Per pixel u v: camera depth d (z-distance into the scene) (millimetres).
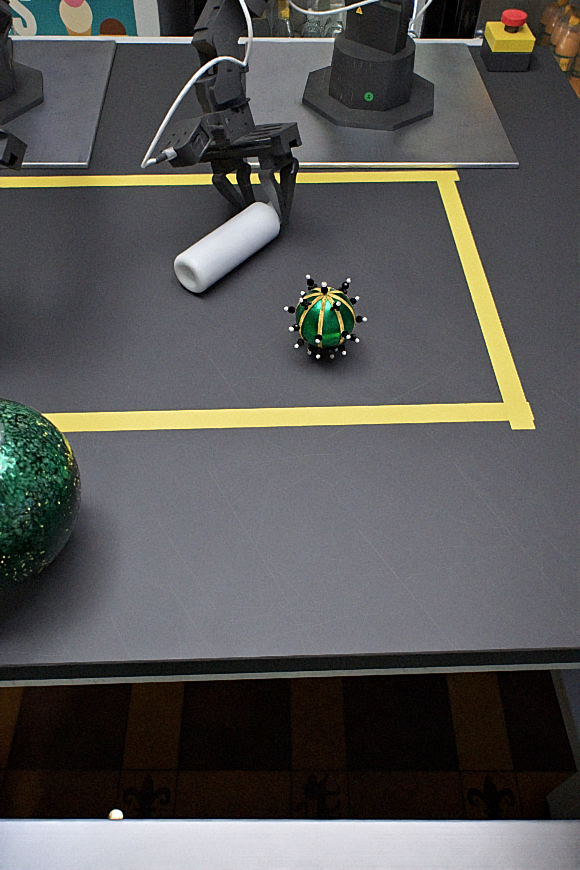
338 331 754
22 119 1090
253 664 600
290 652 594
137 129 1098
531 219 979
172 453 718
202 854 461
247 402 762
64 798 1253
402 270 904
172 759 1297
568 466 720
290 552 652
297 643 599
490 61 1230
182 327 831
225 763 1295
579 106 1177
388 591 630
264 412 754
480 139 1088
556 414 762
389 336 830
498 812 1256
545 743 1330
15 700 1354
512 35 1211
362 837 470
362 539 662
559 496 697
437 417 755
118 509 676
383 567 645
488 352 818
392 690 1384
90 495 685
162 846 464
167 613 613
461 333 836
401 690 1384
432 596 629
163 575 635
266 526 668
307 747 1315
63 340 813
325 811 1250
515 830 474
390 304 864
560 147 1096
